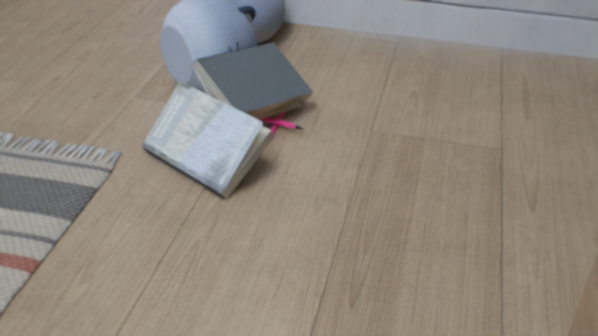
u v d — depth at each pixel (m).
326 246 0.834
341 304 0.756
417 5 1.307
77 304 0.748
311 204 0.901
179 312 0.742
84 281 0.777
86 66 1.213
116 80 1.172
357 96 1.143
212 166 0.915
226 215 0.879
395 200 0.912
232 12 1.067
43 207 0.876
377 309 0.751
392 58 1.263
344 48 1.294
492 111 1.111
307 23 1.381
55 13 1.404
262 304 0.754
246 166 0.912
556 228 0.871
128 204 0.894
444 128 1.064
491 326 0.734
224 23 1.048
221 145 0.920
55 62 1.223
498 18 1.283
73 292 0.763
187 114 0.963
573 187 0.944
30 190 0.905
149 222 0.865
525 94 1.160
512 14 1.273
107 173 0.943
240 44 1.061
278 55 1.096
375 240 0.845
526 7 1.260
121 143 1.012
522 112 1.110
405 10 1.318
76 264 0.800
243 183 0.936
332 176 0.954
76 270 0.792
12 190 0.904
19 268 0.785
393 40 1.328
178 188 0.924
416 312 0.748
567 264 0.816
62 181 0.923
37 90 1.138
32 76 1.178
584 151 1.019
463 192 0.929
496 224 0.875
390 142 1.029
